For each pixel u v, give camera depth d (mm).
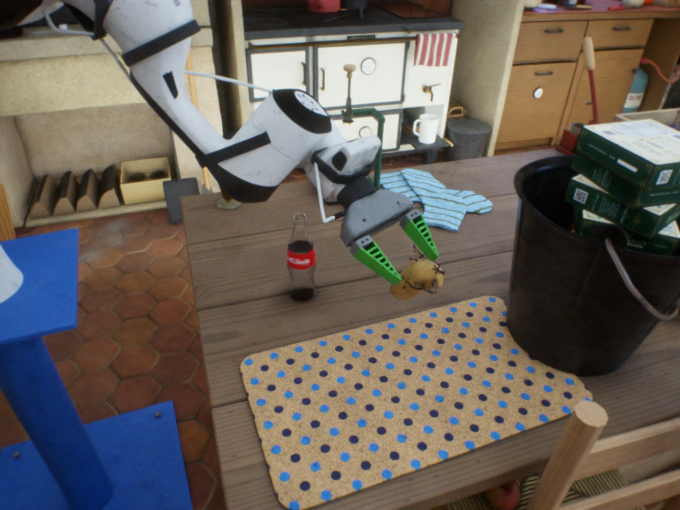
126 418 1594
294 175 3045
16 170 2567
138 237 2467
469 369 800
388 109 2863
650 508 1389
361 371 794
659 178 598
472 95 3250
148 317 2017
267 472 655
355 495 632
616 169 638
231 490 634
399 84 2764
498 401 749
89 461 1260
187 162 2613
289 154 703
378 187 1255
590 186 694
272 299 938
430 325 882
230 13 2314
